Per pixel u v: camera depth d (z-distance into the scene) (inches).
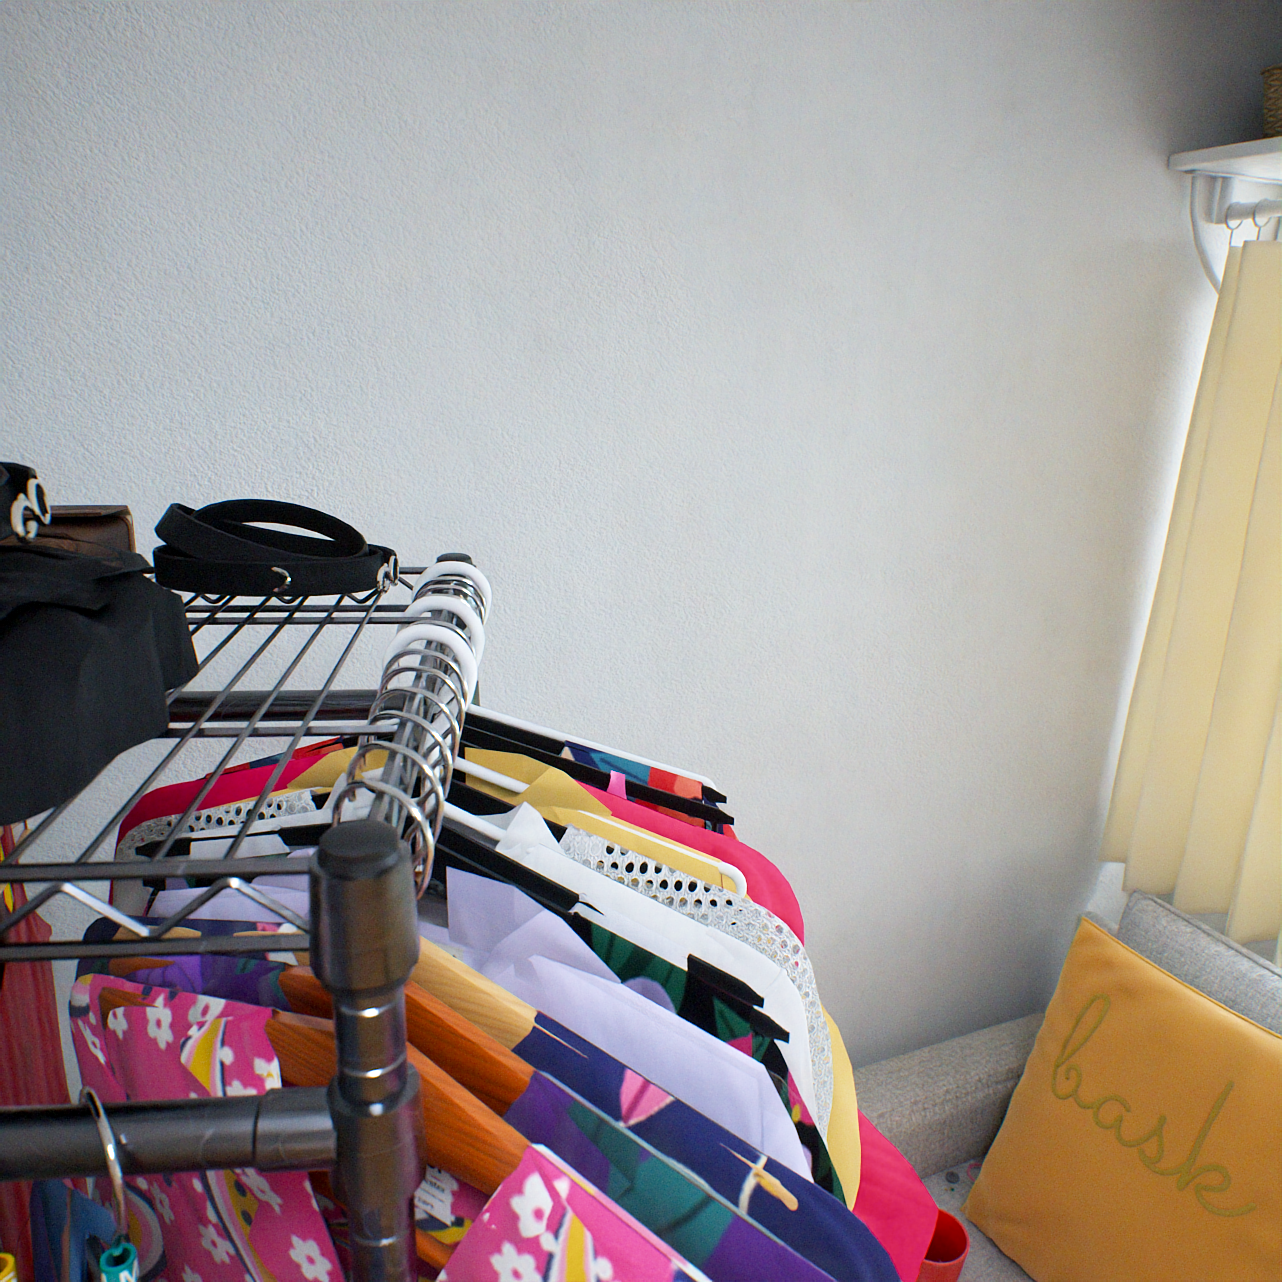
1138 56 61.17
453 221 47.83
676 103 50.61
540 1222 15.57
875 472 61.56
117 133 41.61
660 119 50.50
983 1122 70.95
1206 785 69.36
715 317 54.57
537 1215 15.60
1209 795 69.67
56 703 15.49
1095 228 63.36
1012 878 76.77
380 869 13.51
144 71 41.42
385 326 47.86
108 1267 15.31
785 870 67.27
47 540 24.41
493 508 52.41
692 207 52.39
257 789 29.19
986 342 62.31
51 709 15.41
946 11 55.24
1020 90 58.47
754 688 62.24
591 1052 18.75
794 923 29.06
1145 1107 56.59
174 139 42.47
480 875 22.19
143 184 42.45
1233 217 65.51
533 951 20.40
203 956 21.43
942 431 62.78
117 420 44.40
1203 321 69.25
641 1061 19.98
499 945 20.60
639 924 22.82
